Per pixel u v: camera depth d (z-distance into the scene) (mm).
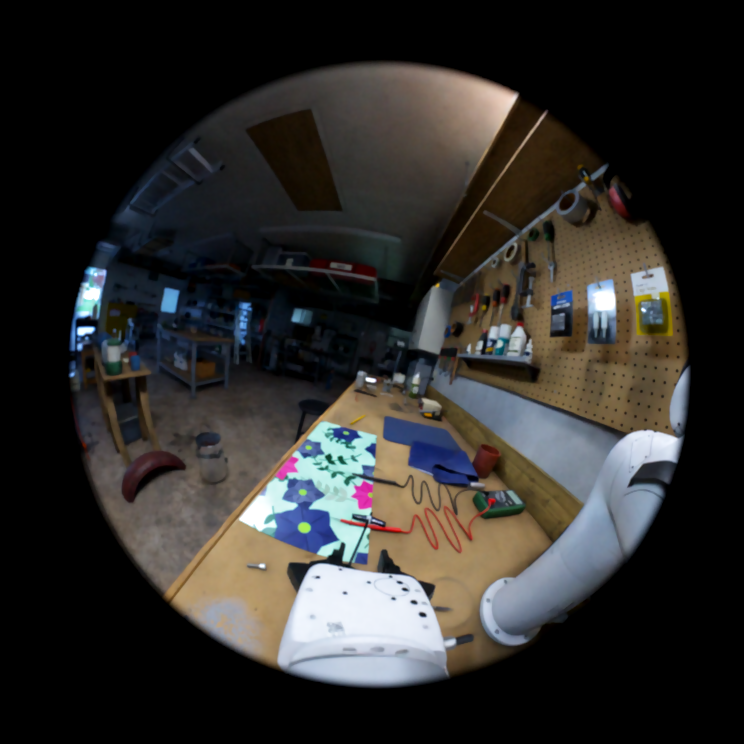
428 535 233
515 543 189
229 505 682
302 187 1113
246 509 184
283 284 3340
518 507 271
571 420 269
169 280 2808
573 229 215
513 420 500
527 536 198
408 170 841
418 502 323
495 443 537
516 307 518
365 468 412
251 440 1428
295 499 251
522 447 418
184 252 2171
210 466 740
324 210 1532
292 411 2403
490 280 789
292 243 2430
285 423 2010
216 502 641
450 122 309
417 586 74
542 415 376
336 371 5963
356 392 1141
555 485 238
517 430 466
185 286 3617
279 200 1291
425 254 2175
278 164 738
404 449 562
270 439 1581
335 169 891
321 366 5968
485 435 613
